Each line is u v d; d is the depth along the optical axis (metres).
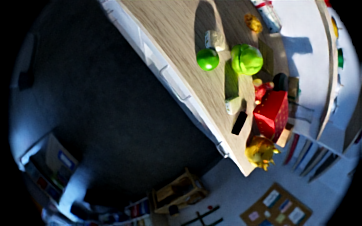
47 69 0.364
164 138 1.213
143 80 0.958
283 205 0.435
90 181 0.961
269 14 0.179
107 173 1.053
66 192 0.708
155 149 1.212
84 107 0.775
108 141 0.974
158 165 1.295
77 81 0.667
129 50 0.815
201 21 0.172
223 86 0.236
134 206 1.193
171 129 1.212
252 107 0.298
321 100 0.231
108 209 0.837
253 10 0.200
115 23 0.587
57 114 0.599
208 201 1.094
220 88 0.234
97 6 0.433
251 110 0.300
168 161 1.330
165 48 0.170
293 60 0.315
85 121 0.811
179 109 1.177
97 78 0.768
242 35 0.215
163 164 1.318
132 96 0.962
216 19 0.179
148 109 1.057
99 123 0.889
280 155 0.936
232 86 0.245
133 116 1.018
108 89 0.848
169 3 0.136
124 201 1.251
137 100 0.991
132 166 1.165
